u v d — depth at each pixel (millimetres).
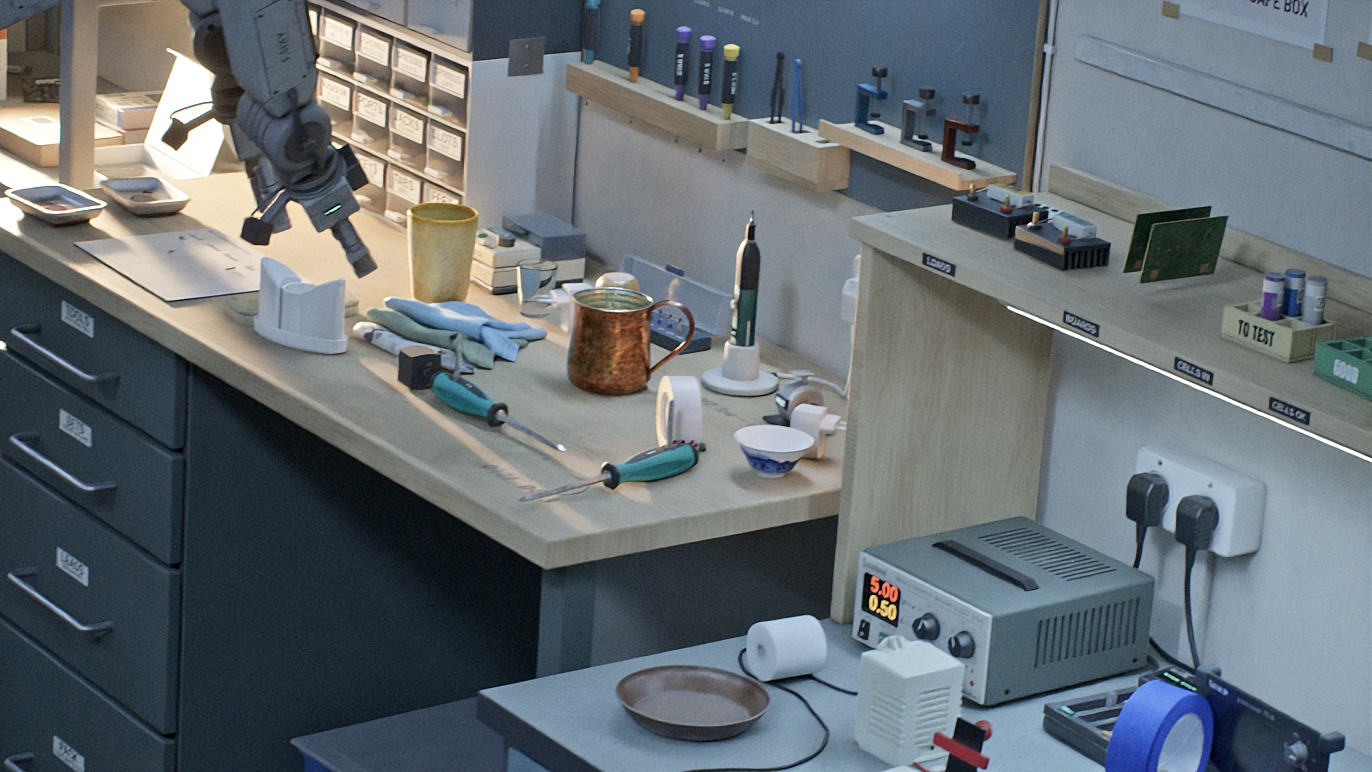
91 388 4532
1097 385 3929
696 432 3929
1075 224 3651
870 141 4028
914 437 3863
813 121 4233
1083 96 3891
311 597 4555
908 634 3750
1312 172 3640
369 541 4581
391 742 4532
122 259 4502
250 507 4466
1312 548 3703
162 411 4391
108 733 4609
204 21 4027
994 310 3878
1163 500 3796
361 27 4730
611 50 4536
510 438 3988
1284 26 3644
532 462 3921
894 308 3797
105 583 4565
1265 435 3736
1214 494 3744
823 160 4165
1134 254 3553
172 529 4415
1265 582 3762
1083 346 3939
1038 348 3930
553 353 4276
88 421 4549
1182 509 3743
